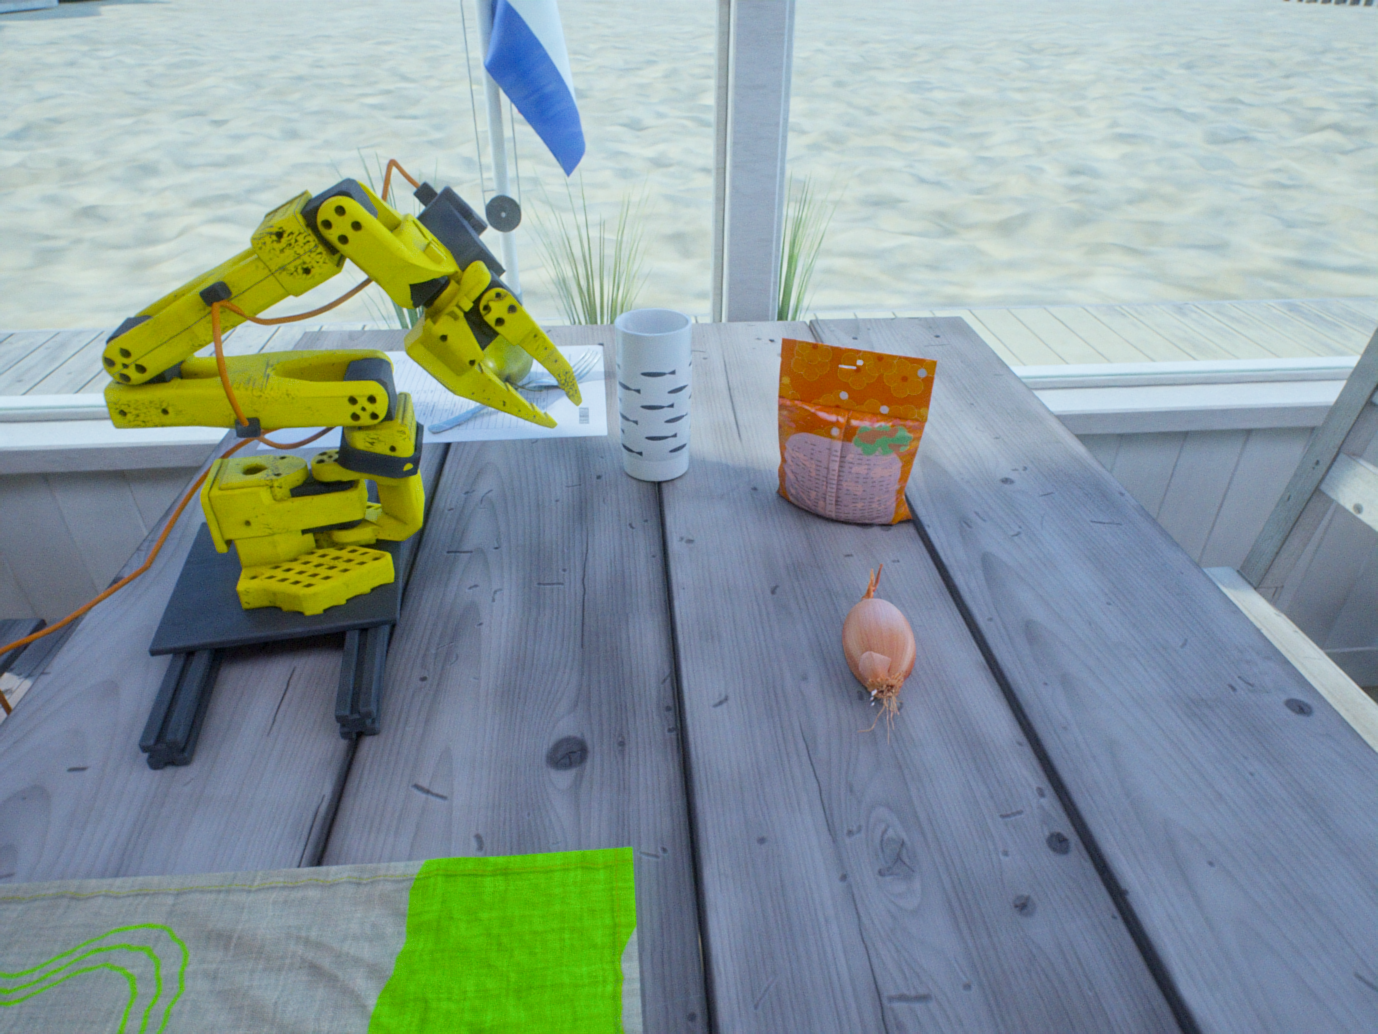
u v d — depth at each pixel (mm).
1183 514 1366
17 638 1003
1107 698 511
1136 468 1310
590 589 595
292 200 473
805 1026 356
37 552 1219
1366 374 970
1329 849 427
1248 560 1119
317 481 536
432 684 518
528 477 719
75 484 1168
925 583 605
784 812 444
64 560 1229
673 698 510
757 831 434
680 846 426
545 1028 353
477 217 553
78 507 1186
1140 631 562
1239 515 1376
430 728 489
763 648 548
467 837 429
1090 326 3145
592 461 742
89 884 405
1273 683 523
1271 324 3179
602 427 793
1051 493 703
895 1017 360
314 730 487
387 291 466
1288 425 1263
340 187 453
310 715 496
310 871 412
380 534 559
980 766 470
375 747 477
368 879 408
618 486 708
